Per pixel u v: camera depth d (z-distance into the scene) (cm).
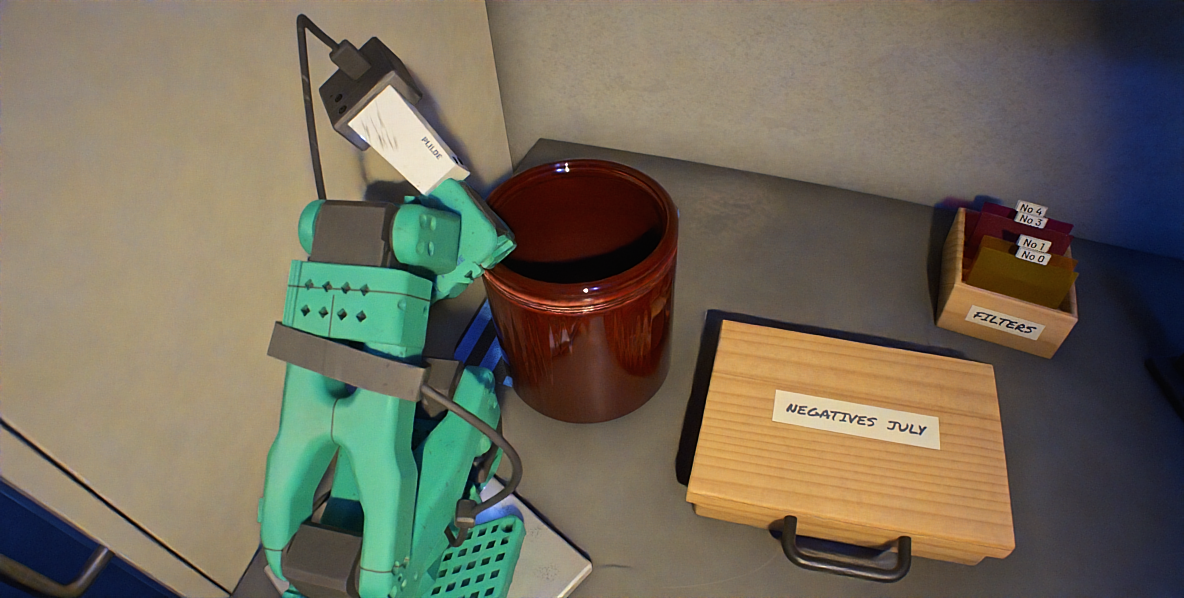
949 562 38.0
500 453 41.1
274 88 38.8
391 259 24.9
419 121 30.6
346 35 43.9
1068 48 46.6
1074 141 51.6
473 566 38.3
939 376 42.6
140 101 30.1
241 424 42.2
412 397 23.9
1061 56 47.3
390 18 48.1
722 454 40.0
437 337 53.9
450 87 58.9
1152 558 36.6
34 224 26.2
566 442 46.4
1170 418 43.3
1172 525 37.9
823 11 52.5
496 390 49.9
